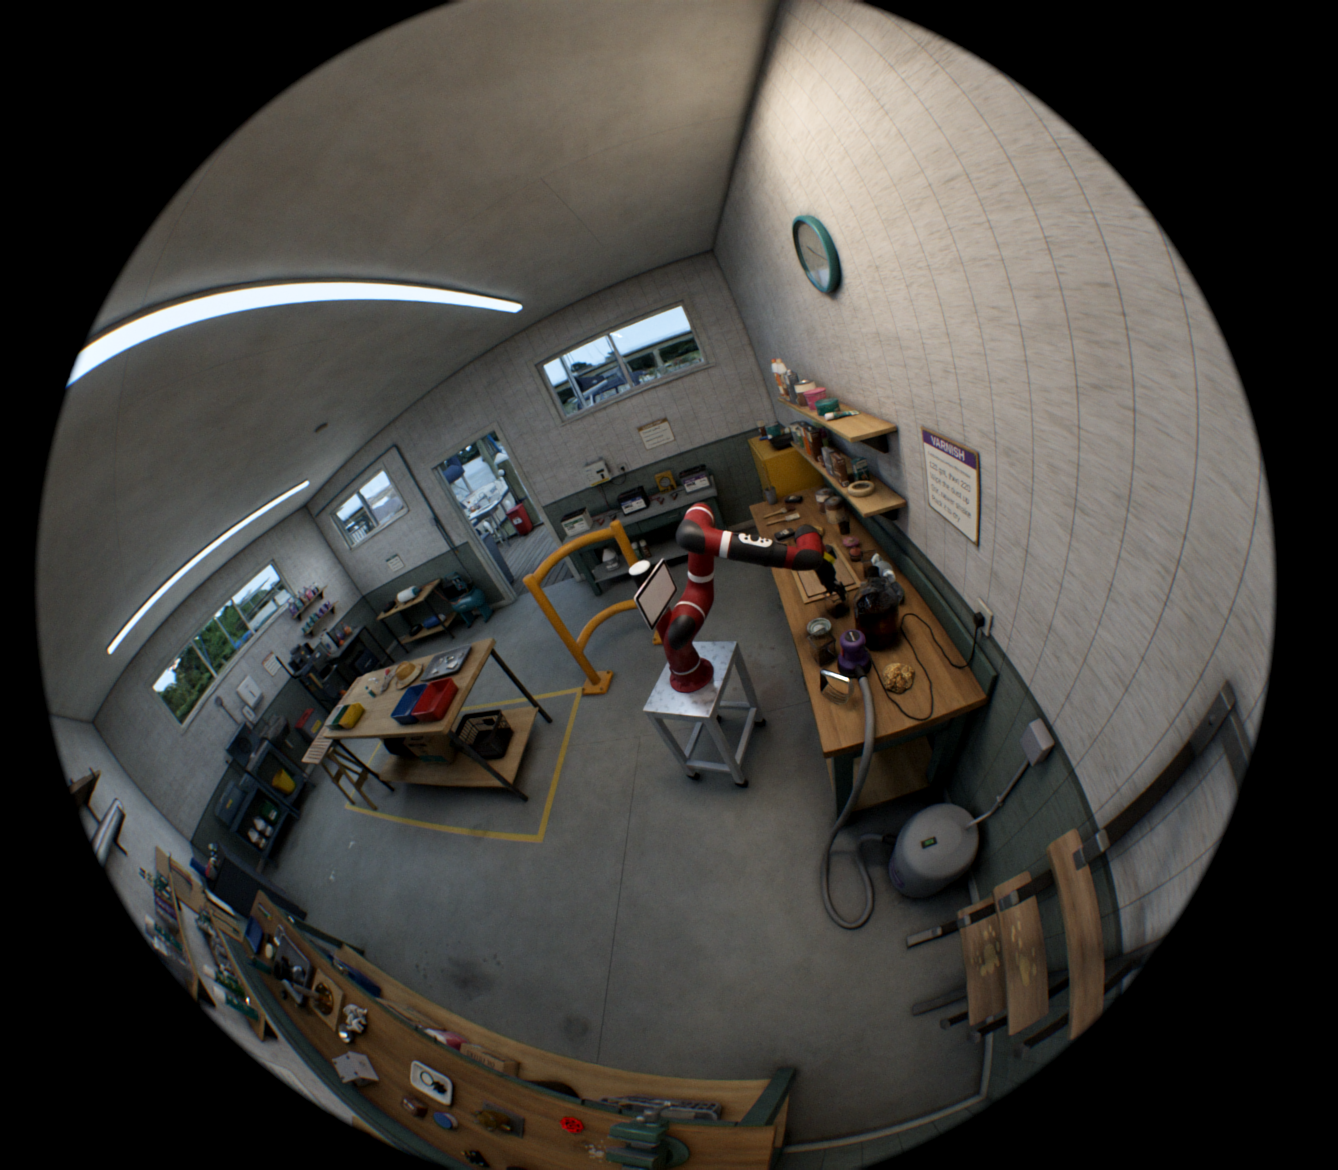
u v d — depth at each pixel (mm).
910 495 1206
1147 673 232
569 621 4051
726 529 3981
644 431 3714
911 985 667
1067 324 243
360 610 5175
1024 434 492
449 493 4290
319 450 2655
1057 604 511
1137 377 147
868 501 1357
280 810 2599
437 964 1267
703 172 1122
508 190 840
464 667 2288
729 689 2485
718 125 697
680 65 315
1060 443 392
